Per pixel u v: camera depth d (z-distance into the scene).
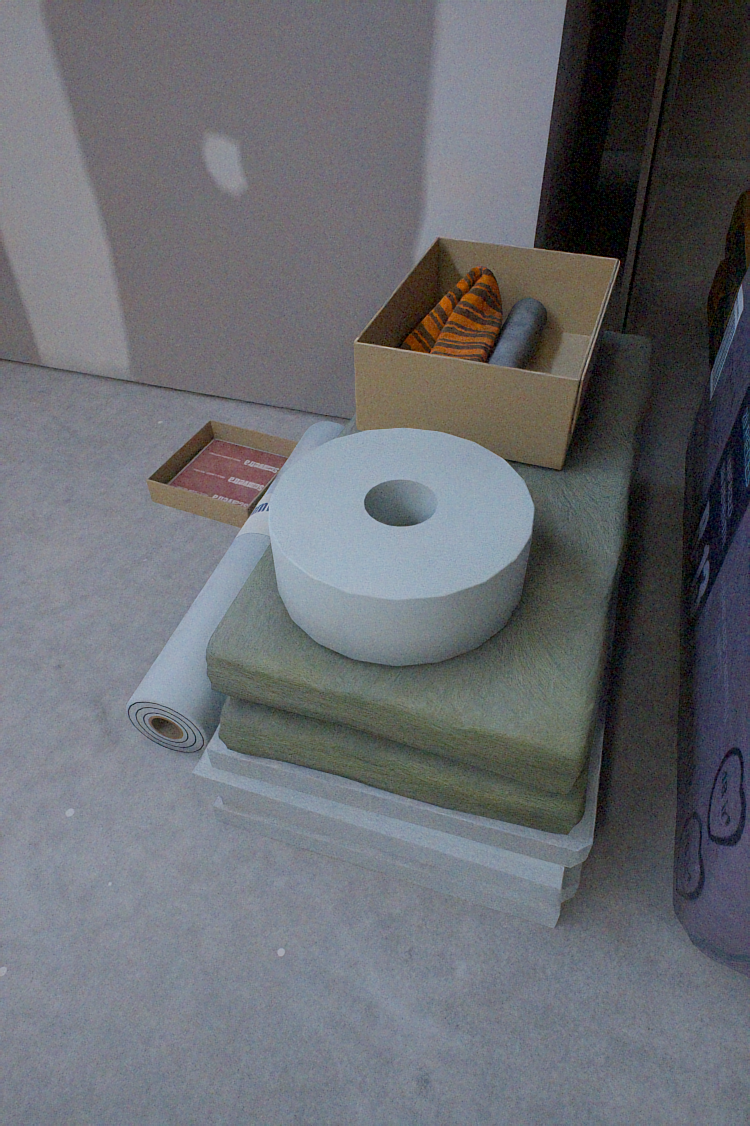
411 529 0.664
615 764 0.932
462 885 0.790
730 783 0.630
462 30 0.986
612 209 2.333
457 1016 0.733
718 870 0.644
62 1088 0.694
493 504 0.688
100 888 0.828
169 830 0.876
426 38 1.005
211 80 1.128
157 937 0.790
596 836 0.864
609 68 1.915
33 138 1.283
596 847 0.855
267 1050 0.715
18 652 1.072
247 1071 0.702
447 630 0.639
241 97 1.131
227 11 1.058
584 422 0.951
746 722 0.622
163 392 1.579
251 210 1.248
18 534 1.257
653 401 1.533
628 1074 0.697
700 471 1.094
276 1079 0.698
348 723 0.691
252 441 1.403
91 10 1.114
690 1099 0.683
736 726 0.648
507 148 1.063
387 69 1.044
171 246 1.342
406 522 0.754
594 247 2.117
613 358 1.066
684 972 0.760
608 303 0.933
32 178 1.336
